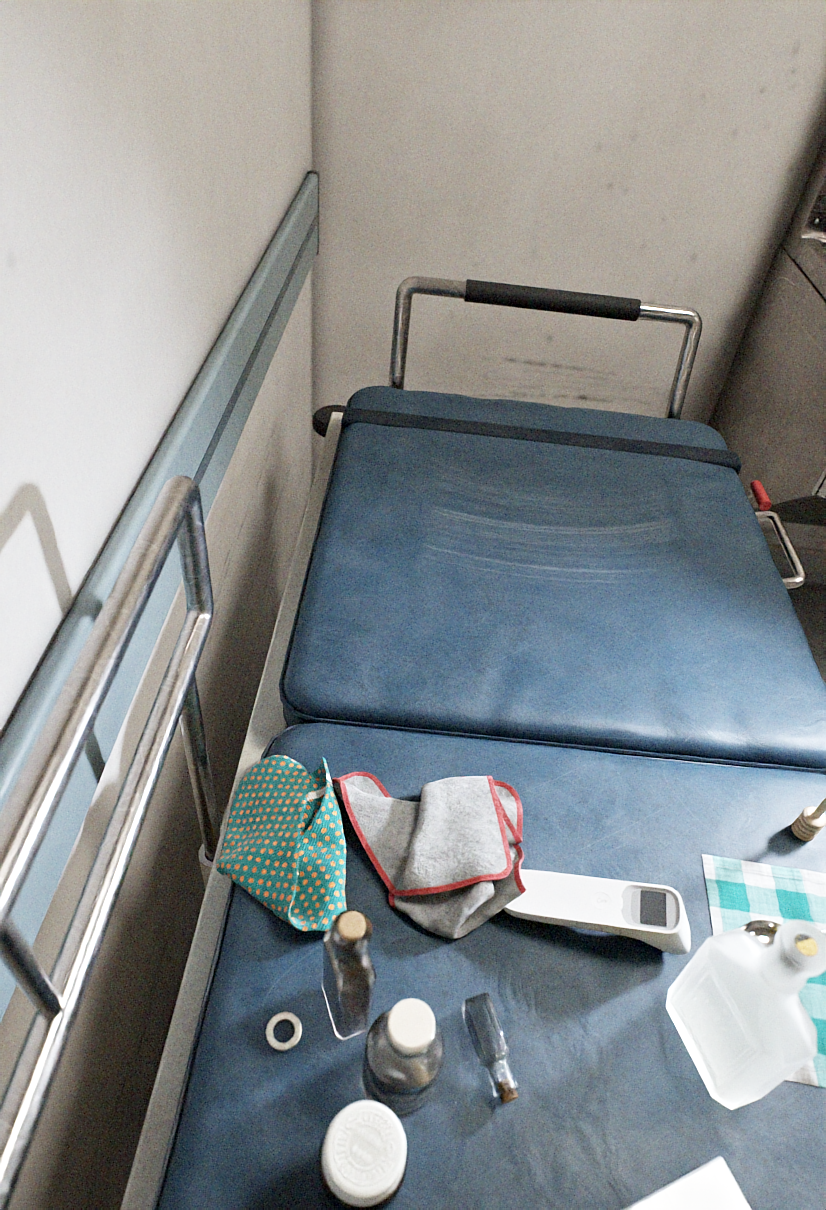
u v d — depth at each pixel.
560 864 0.642
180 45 0.742
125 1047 0.908
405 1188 0.477
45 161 0.515
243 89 0.977
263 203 1.152
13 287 0.491
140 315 0.712
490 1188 0.481
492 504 0.989
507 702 0.762
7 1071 0.604
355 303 1.722
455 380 1.835
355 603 0.840
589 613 0.861
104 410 0.654
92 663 0.413
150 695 0.865
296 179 1.387
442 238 1.615
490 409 1.162
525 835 0.658
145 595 0.463
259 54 1.038
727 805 0.697
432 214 1.584
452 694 0.762
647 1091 0.527
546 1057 0.536
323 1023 0.540
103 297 0.627
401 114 1.465
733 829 0.679
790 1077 0.540
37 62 0.494
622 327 1.721
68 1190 0.772
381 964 0.572
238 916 0.592
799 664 0.833
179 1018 0.607
